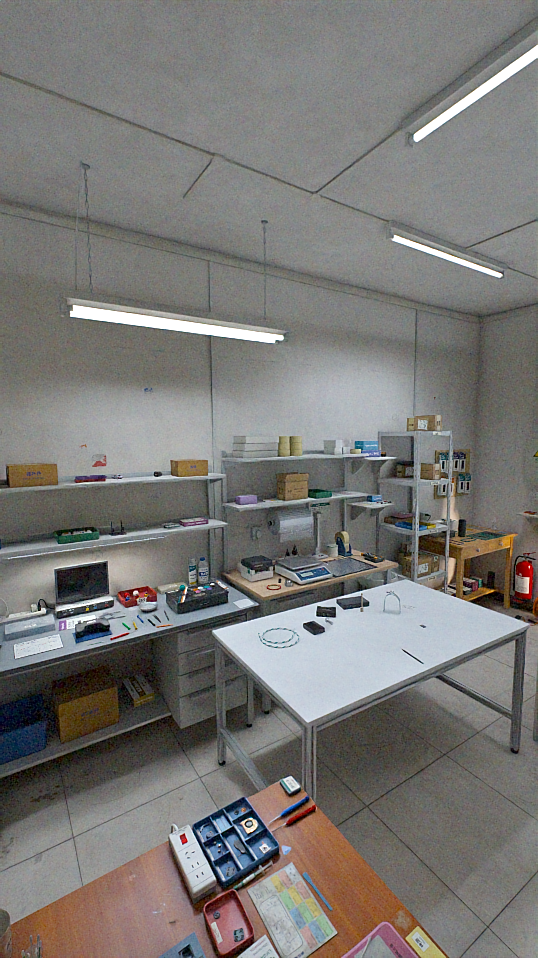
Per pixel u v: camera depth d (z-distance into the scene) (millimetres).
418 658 1959
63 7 1222
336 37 1320
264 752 2395
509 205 2301
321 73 1451
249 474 3146
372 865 1763
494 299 3915
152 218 2412
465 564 4689
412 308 3939
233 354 2994
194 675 2342
